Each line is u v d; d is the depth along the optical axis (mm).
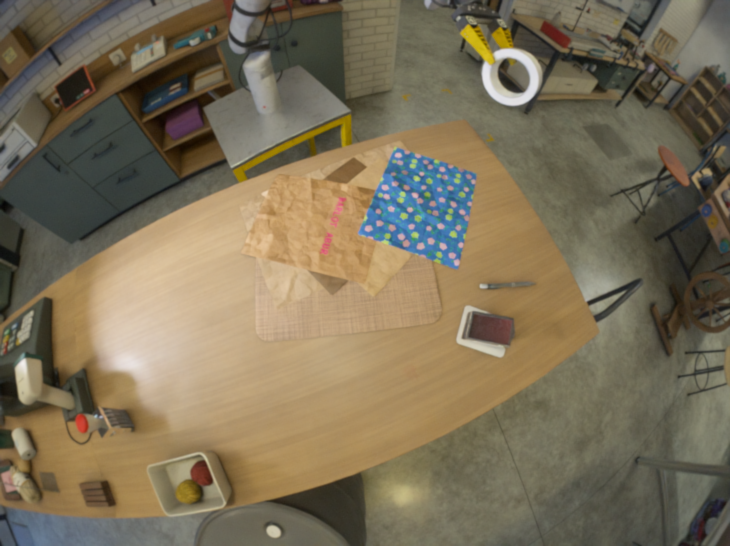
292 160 1764
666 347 1310
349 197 589
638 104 2474
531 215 594
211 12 980
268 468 413
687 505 831
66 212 1233
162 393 447
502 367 479
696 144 2351
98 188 1275
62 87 718
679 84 2249
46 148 822
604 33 1721
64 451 366
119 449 395
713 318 1393
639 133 2175
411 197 592
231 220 577
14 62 392
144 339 482
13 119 605
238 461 413
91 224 1457
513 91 2155
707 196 1332
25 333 408
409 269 540
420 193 598
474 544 999
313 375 473
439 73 2183
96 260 541
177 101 1165
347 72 1761
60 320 481
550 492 1078
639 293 1476
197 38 893
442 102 2015
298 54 1219
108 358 461
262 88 755
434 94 2052
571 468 1117
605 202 1735
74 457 366
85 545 762
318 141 1825
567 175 1801
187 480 372
